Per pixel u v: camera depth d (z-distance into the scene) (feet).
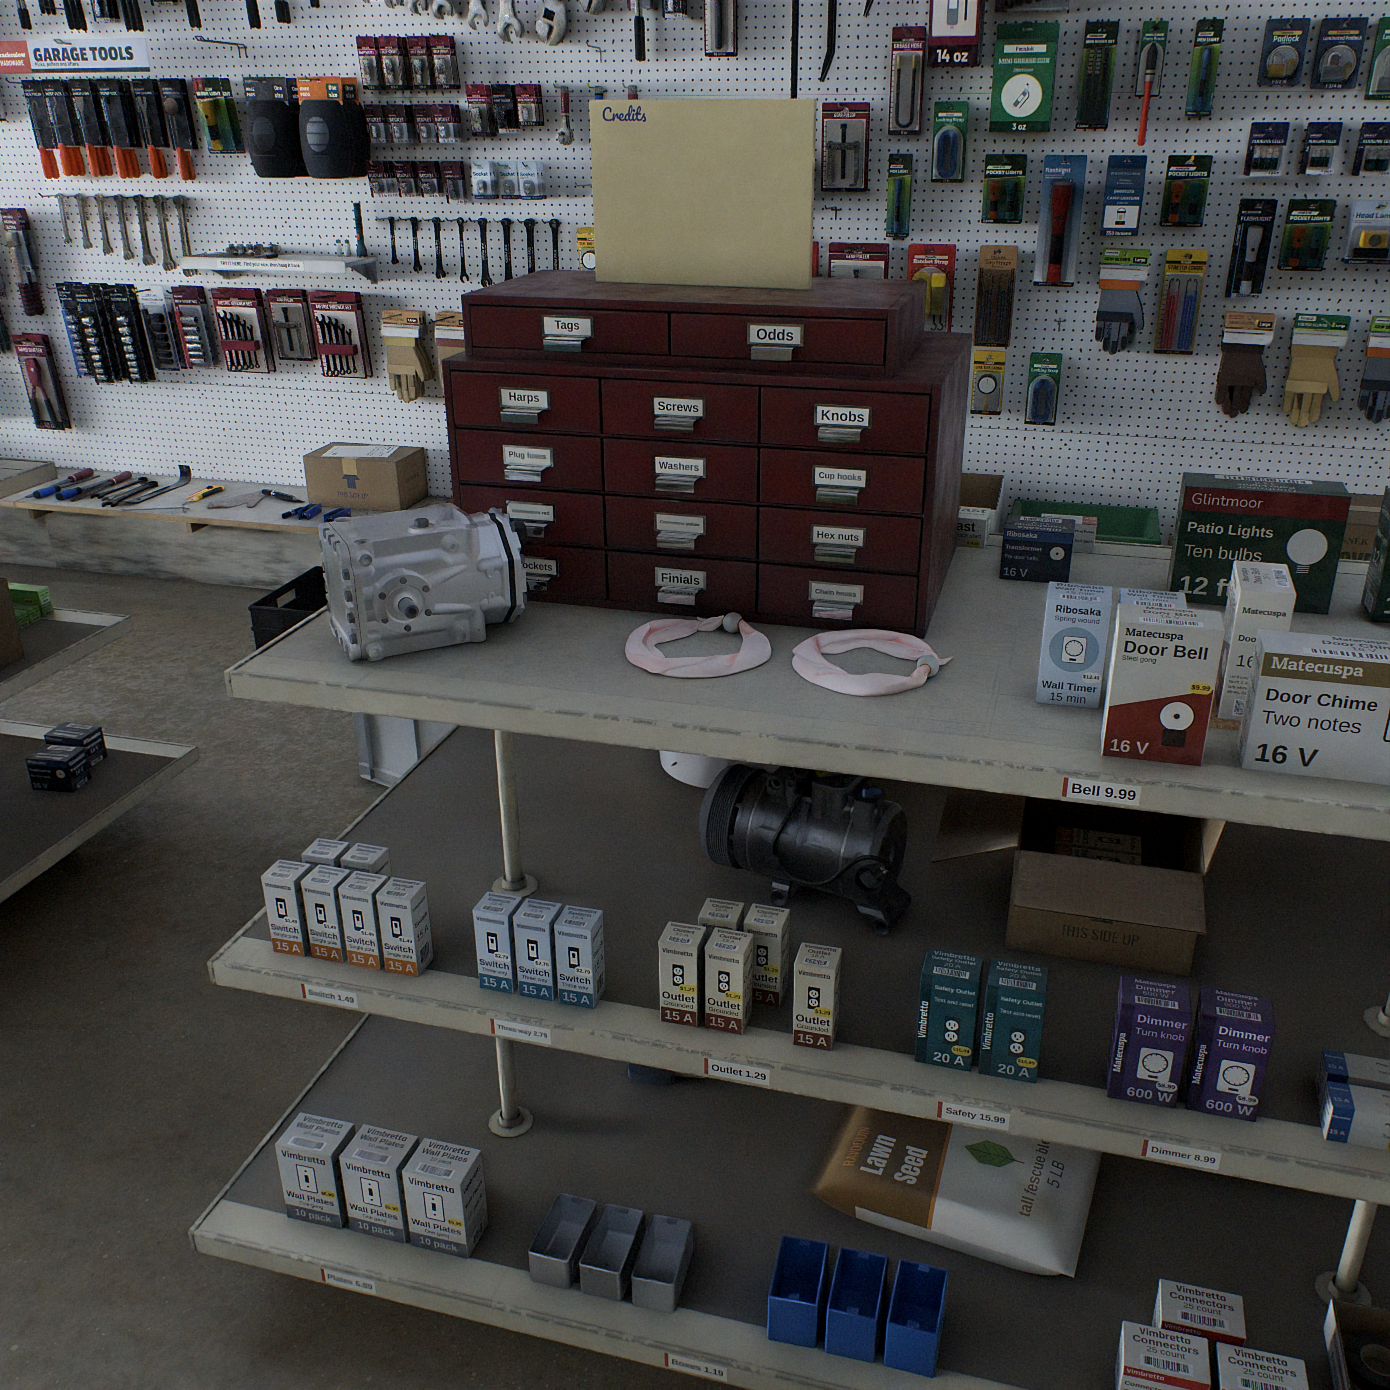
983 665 5.231
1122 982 4.566
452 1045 6.676
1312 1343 5.054
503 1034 5.087
